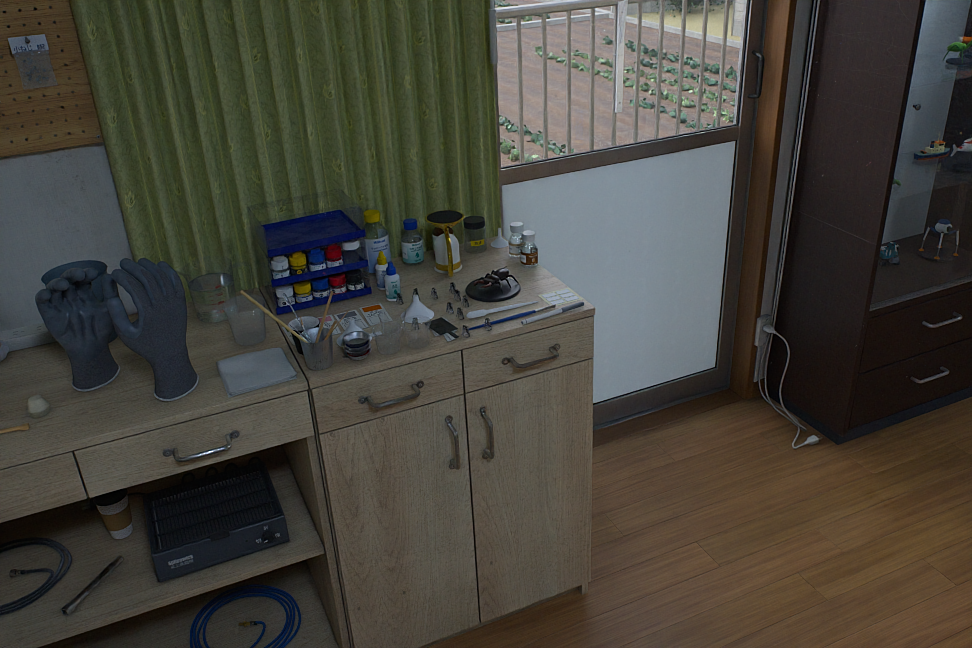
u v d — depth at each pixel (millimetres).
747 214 2569
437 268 1892
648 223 2462
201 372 1553
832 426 2547
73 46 1588
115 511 1718
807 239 2463
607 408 2683
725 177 2510
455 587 1868
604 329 2558
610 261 2462
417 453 1674
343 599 1774
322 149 1860
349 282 1813
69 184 1700
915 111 2556
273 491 1752
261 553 1703
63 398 1495
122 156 1678
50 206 1703
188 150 1745
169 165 1746
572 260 2405
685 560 2170
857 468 2461
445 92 1895
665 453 2563
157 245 1807
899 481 2403
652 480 2454
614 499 2389
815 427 2631
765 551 2186
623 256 2474
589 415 1823
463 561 1846
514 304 1721
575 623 2006
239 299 1761
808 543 2204
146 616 1996
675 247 2541
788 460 2507
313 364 1536
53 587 1646
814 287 2481
